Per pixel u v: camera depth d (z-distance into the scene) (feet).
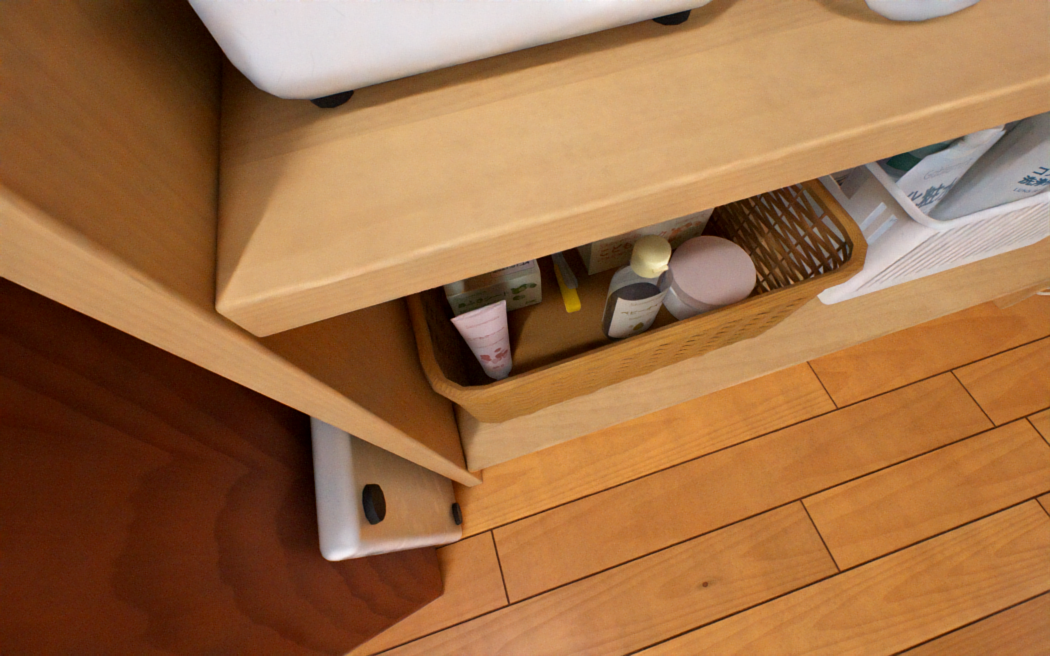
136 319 0.310
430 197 0.380
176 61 0.396
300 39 0.343
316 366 0.495
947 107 0.404
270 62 0.352
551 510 1.554
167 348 0.350
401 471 1.045
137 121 0.319
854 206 1.251
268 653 0.589
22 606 0.344
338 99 0.435
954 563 1.427
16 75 0.234
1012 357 1.729
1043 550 1.432
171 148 0.350
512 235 0.369
